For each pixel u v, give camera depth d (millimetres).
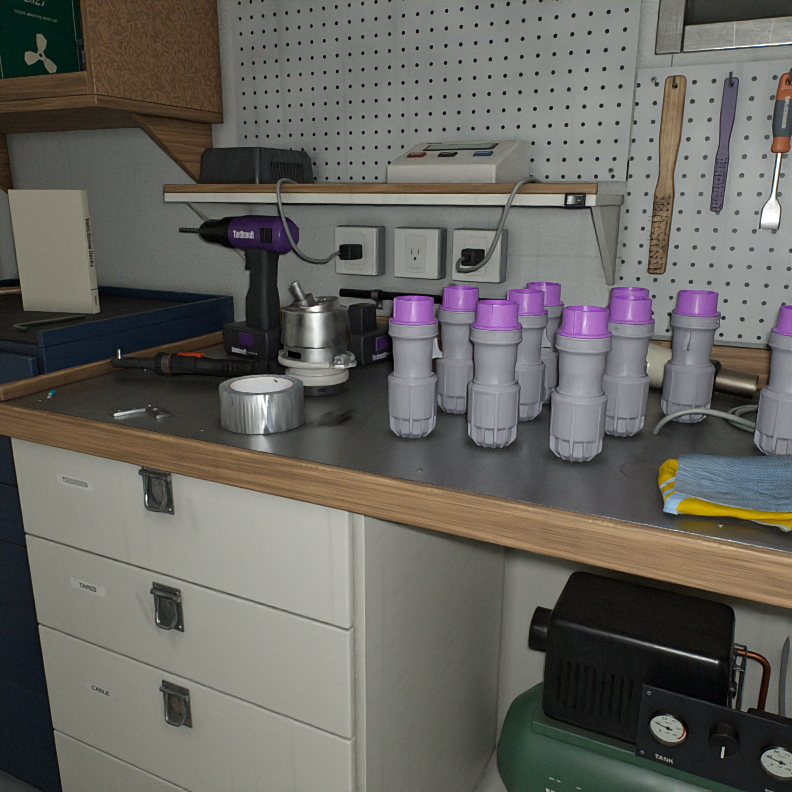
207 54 1340
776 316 1045
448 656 1116
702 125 1029
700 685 1011
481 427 808
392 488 729
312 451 810
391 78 1215
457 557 1096
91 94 1136
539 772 1144
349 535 791
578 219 1153
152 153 1501
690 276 1083
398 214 1288
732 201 1035
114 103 1165
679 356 899
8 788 1483
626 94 1062
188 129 1361
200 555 897
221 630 913
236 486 824
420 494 716
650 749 1030
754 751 963
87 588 1015
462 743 1244
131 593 975
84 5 1099
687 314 876
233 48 1336
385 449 818
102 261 1637
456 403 941
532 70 1113
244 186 1155
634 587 1167
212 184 1183
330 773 888
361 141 1267
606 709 1086
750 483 705
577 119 1101
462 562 1120
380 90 1229
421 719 1040
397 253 1262
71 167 1611
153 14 1214
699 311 873
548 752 1146
